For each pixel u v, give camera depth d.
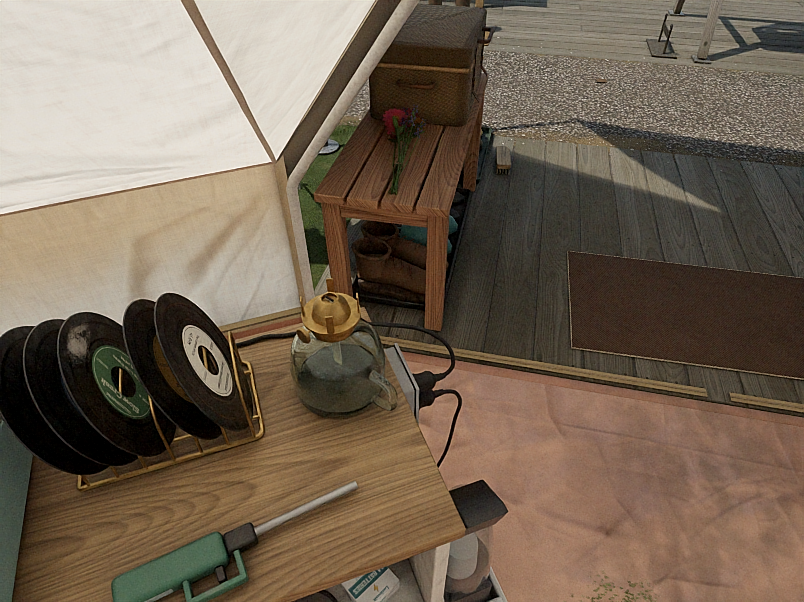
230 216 1.244
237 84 0.708
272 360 0.704
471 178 2.124
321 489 0.571
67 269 1.189
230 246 1.301
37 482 0.577
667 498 1.199
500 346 1.548
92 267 1.208
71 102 0.589
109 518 0.548
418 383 0.761
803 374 1.451
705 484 1.223
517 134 2.539
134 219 1.166
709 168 2.297
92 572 0.508
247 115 0.829
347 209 1.374
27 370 0.488
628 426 1.343
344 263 1.497
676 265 1.801
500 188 2.181
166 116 0.726
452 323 1.619
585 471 1.253
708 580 1.070
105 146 0.767
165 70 0.595
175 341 0.542
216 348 0.632
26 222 1.084
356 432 0.622
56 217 1.100
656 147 2.437
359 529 0.538
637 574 1.081
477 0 4.103
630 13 4.023
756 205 2.078
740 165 2.316
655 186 2.184
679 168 2.292
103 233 1.163
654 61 3.256
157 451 0.562
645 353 1.515
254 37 0.650
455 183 1.353
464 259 1.844
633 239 1.920
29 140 0.655
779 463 1.261
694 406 1.383
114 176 0.948
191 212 1.202
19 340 0.538
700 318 1.615
